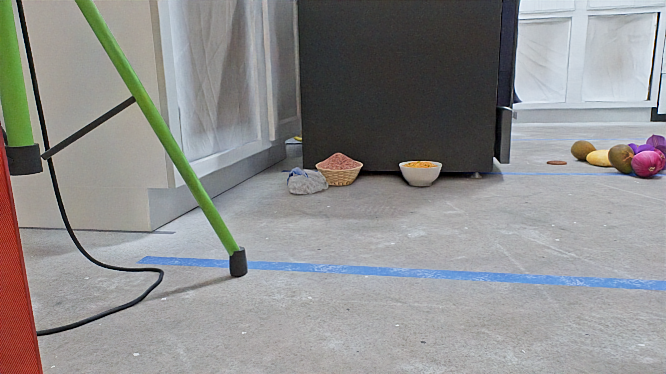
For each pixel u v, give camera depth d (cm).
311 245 96.8
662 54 301.0
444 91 149.8
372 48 151.3
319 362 56.5
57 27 103.3
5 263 27.9
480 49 145.3
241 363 56.7
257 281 80.0
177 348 60.4
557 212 115.1
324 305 70.8
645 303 68.7
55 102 107.2
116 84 103.4
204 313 69.4
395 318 66.3
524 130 288.6
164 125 74.3
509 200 127.5
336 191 143.5
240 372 55.0
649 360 55.2
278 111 171.8
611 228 102.2
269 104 163.9
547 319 64.9
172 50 103.6
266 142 164.3
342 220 113.6
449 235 100.6
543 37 317.1
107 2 99.9
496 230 103.0
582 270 80.8
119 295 76.2
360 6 149.4
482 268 82.8
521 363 55.2
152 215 109.6
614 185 141.1
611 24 306.4
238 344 60.9
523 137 256.1
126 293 76.9
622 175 154.3
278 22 168.6
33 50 105.5
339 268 84.5
